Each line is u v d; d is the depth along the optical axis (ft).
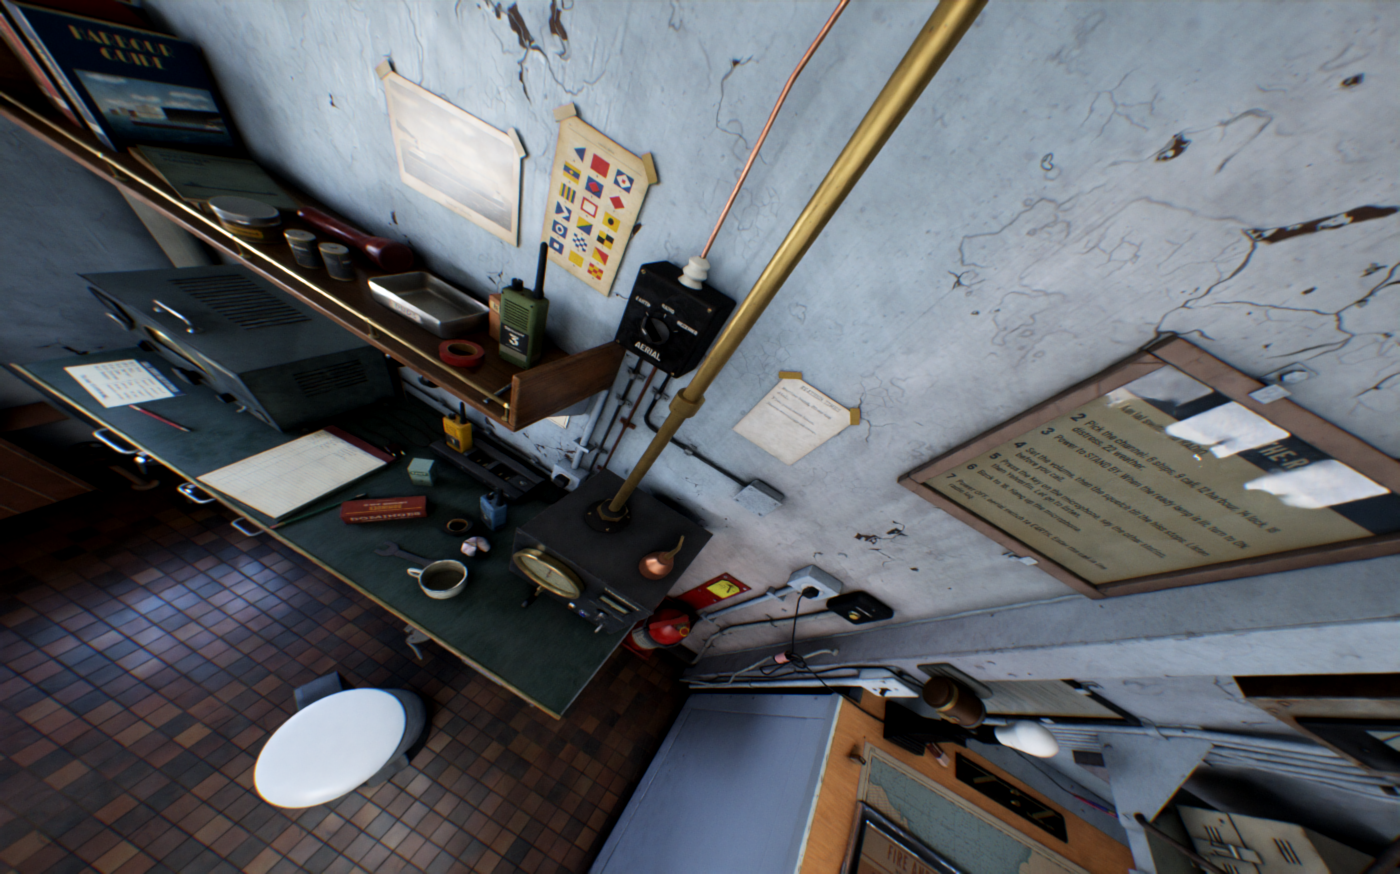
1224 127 0.897
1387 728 1.363
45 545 3.948
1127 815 2.171
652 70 1.285
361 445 3.188
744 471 2.418
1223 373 1.134
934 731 2.643
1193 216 1.002
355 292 2.038
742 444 2.268
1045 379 1.387
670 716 5.050
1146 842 2.061
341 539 2.728
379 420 3.445
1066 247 1.141
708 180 1.430
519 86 1.496
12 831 2.907
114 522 4.260
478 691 4.480
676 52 1.228
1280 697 1.513
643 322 1.687
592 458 3.108
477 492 3.345
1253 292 1.043
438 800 3.810
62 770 3.151
